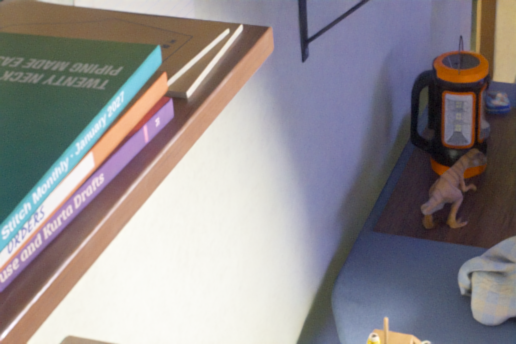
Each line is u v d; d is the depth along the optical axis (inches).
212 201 48.72
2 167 21.26
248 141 52.01
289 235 59.55
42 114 23.04
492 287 61.87
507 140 79.49
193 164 46.26
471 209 71.97
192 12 44.21
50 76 24.52
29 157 21.57
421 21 83.42
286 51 55.53
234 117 49.97
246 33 29.81
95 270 39.22
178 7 42.93
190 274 47.37
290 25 55.62
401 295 64.46
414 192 73.72
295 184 59.47
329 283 68.15
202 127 26.47
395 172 75.95
